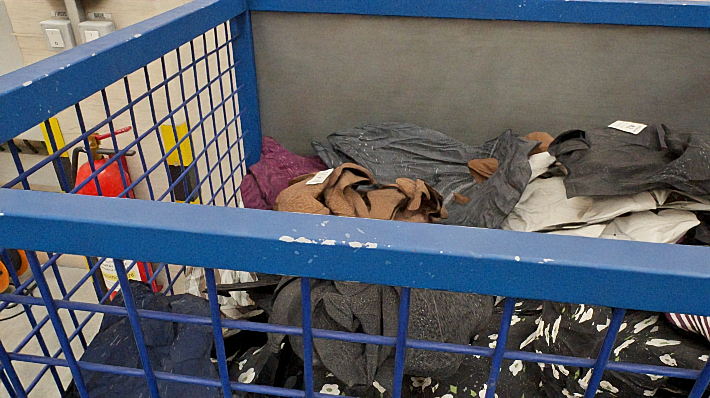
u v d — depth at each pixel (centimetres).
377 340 27.2
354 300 52.6
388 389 47.1
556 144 75.7
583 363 26.0
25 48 131.0
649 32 87.1
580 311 52.6
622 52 89.3
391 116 101.2
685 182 63.4
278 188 99.4
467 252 22.4
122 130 128.0
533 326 57.0
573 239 23.3
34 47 130.5
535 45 90.7
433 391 51.2
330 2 90.3
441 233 23.6
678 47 87.7
